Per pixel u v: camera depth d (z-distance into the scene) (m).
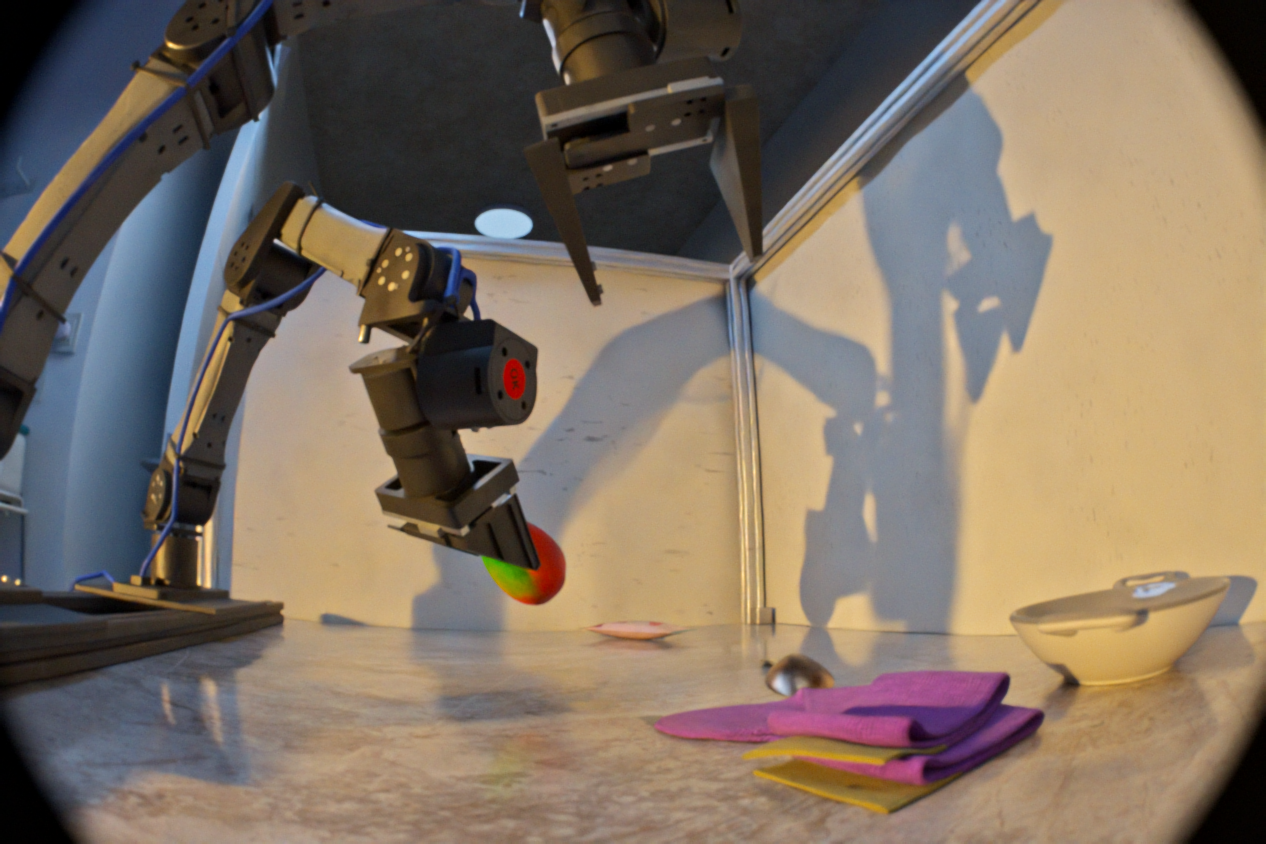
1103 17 0.359
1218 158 0.280
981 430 0.587
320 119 2.252
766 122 2.463
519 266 1.082
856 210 0.820
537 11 0.350
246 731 0.235
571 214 0.325
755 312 1.130
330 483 0.909
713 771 0.237
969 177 0.596
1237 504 0.284
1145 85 0.337
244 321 0.536
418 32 1.865
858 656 0.535
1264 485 0.259
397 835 0.155
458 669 0.521
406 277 0.420
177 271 1.247
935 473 0.661
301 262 0.578
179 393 0.941
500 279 1.065
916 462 0.698
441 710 0.349
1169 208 0.343
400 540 0.917
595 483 1.023
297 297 0.584
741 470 1.075
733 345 1.139
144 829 0.106
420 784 0.208
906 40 1.640
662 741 0.292
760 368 1.104
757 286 1.126
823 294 0.910
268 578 0.846
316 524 0.890
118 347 0.977
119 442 1.008
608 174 0.359
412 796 0.193
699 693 0.422
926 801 0.168
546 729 0.318
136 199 0.261
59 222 0.201
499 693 0.419
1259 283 0.261
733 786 0.216
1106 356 0.427
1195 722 0.147
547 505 1.001
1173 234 0.344
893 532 0.726
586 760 0.259
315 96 2.103
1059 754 0.176
